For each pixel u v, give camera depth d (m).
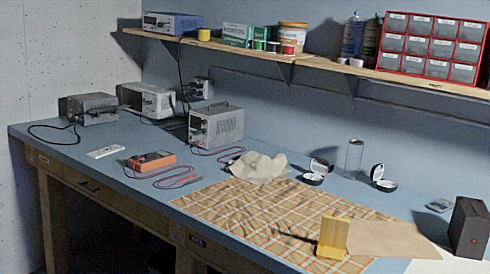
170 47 2.380
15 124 2.133
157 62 2.555
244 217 1.421
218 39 2.151
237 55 2.175
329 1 1.817
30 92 2.170
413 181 1.753
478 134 1.567
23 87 2.135
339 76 1.857
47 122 2.202
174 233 1.552
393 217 1.508
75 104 2.174
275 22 1.999
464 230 1.264
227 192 1.589
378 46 1.646
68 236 2.572
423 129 1.686
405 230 1.419
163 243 2.826
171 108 2.402
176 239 1.553
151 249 2.751
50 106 2.272
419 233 1.408
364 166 1.872
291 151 2.091
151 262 2.013
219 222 1.377
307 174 1.760
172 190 1.572
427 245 1.339
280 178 1.753
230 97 2.261
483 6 1.468
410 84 1.463
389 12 1.491
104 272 2.497
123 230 2.894
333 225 1.217
